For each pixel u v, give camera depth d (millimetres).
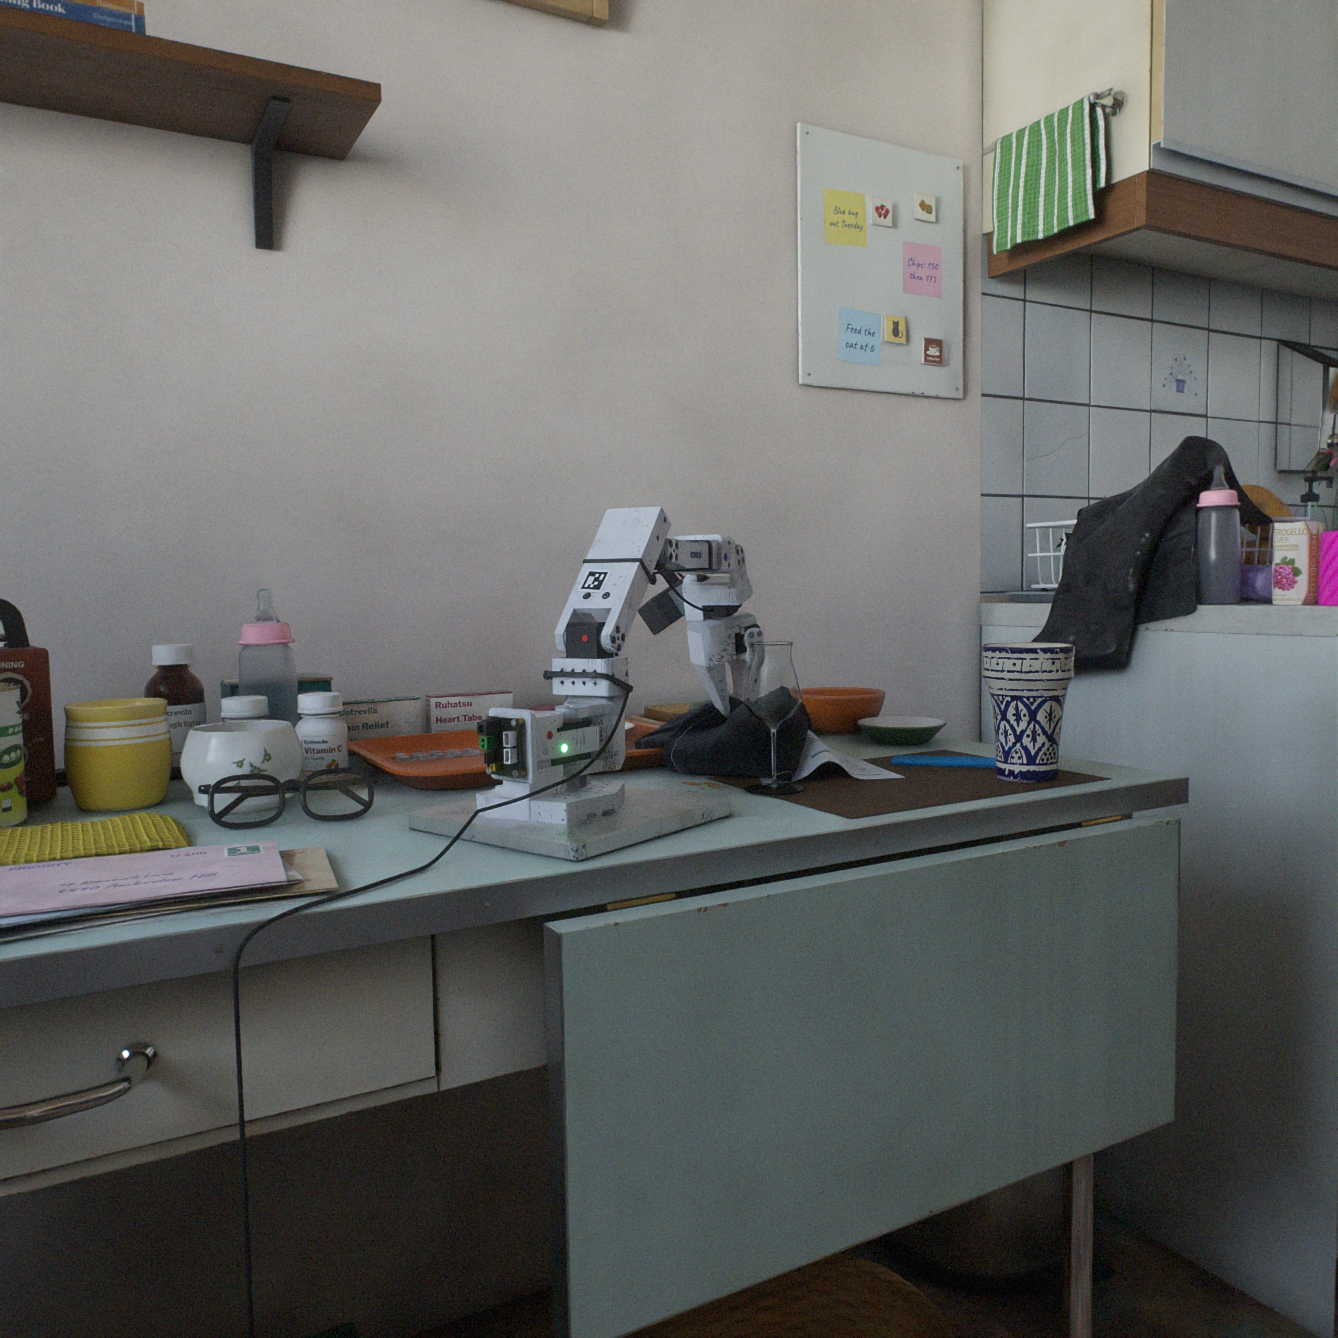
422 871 694
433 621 1309
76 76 1017
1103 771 1013
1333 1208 1292
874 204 1577
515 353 1341
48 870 657
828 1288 1217
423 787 966
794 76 1517
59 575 1116
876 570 1636
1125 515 1500
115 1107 596
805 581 1573
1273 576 1364
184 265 1156
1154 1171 1508
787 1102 746
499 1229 1394
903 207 1612
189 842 756
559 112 1352
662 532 894
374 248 1251
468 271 1307
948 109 1656
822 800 895
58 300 1102
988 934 831
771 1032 736
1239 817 1372
